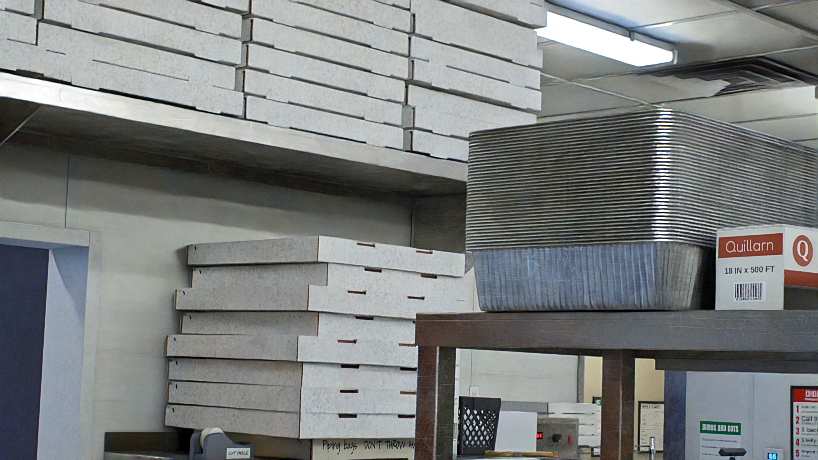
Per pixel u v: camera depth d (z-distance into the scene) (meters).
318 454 2.926
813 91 6.298
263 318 2.997
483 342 1.884
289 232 3.437
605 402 2.253
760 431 7.994
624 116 1.726
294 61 2.867
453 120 3.178
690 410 8.310
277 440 2.988
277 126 2.824
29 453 4.824
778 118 6.914
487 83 3.264
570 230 1.763
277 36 2.830
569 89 6.443
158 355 3.150
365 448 3.024
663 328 1.698
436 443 1.931
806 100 6.497
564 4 5.009
